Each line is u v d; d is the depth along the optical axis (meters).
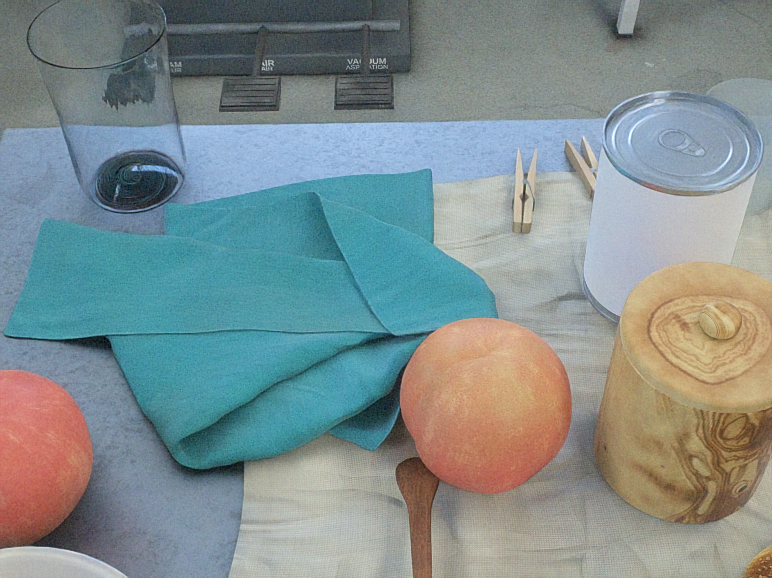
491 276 0.635
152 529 0.525
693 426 0.461
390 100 1.937
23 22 2.396
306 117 2.148
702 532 0.517
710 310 0.466
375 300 0.604
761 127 0.726
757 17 2.360
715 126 0.556
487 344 0.502
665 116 0.563
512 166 0.703
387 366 0.553
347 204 0.671
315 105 2.174
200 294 0.613
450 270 0.607
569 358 0.592
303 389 0.560
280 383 0.566
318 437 0.558
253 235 0.659
